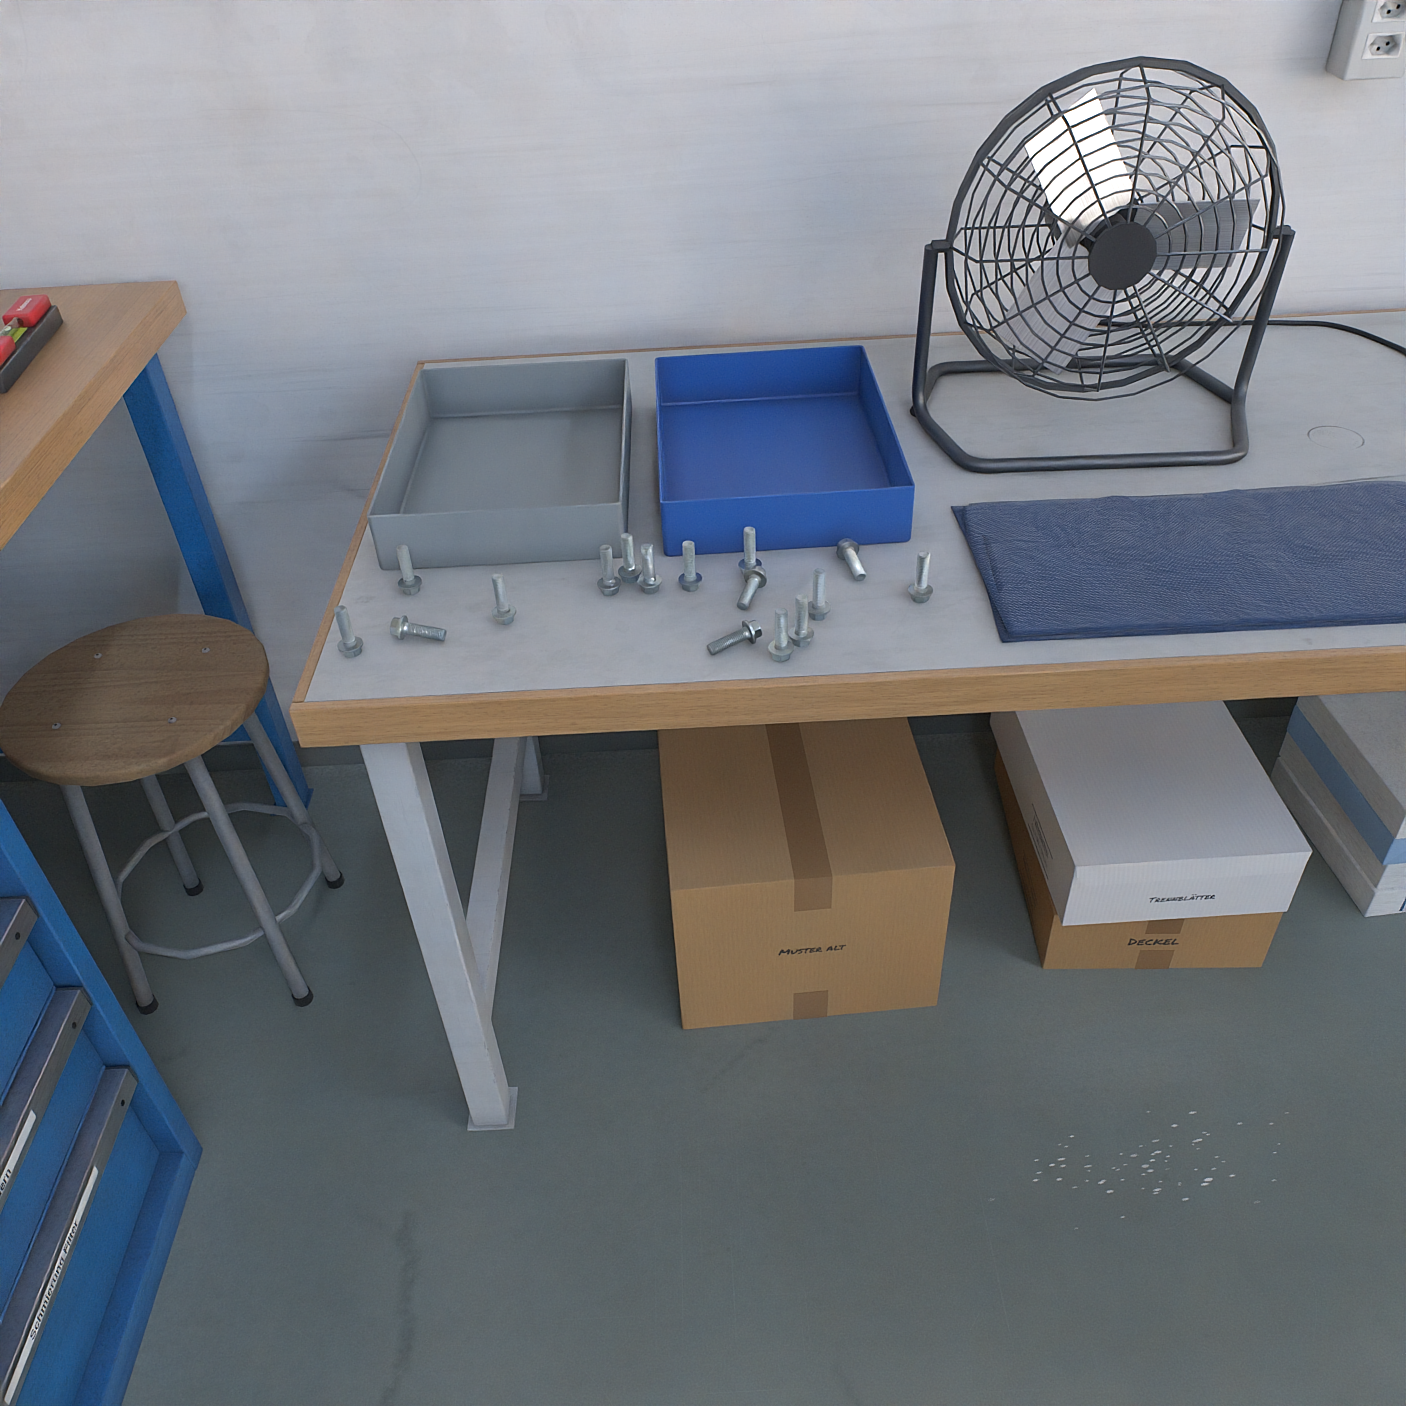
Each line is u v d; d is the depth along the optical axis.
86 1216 1.278
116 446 1.739
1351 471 1.306
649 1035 1.675
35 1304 1.181
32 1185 1.231
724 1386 1.320
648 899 1.867
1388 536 1.187
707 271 1.602
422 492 1.353
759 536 1.221
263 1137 1.579
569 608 1.170
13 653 1.969
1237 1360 1.318
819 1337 1.356
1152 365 1.525
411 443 1.391
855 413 1.457
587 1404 1.312
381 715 1.073
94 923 1.878
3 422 1.247
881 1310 1.375
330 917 1.867
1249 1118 1.539
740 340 1.665
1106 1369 1.317
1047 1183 1.484
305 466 1.768
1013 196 1.552
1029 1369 1.320
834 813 1.586
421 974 1.774
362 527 1.305
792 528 1.217
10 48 1.412
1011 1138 1.532
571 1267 1.429
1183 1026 1.649
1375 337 1.553
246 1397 1.333
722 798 1.617
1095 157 1.246
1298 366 1.510
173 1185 1.482
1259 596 1.119
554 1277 1.421
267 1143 1.572
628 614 1.158
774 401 1.492
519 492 1.344
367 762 1.161
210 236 1.555
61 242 1.555
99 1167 1.310
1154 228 1.280
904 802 1.596
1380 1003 1.663
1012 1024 1.663
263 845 1.994
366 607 1.187
